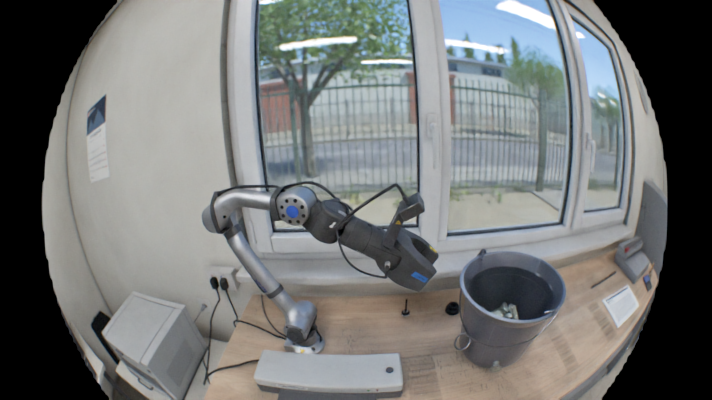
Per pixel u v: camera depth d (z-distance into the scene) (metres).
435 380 0.556
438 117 0.745
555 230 0.886
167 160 0.777
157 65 0.648
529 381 0.451
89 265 1.039
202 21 0.604
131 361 0.498
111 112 0.694
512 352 0.500
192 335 0.800
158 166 0.784
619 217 0.831
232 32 0.671
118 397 0.579
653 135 0.549
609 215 0.830
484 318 0.517
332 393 0.519
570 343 0.506
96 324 0.784
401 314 0.813
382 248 0.536
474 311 0.551
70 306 0.574
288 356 0.593
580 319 0.579
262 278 0.626
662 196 0.416
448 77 0.721
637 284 0.507
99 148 0.748
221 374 0.566
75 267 0.831
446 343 0.677
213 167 0.785
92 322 0.773
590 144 0.717
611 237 0.783
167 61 0.647
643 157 0.658
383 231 0.555
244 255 0.611
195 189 0.812
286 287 0.933
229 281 0.888
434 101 0.729
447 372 0.574
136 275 0.985
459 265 0.838
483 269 0.698
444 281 0.908
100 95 0.651
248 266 0.616
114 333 0.530
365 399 0.498
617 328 0.404
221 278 0.874
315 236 0.543
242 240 0.616
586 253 0.873
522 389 0.436
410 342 0.704
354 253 0.930
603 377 0.605
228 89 0.744
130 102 0.689
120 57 0.599
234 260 0.903
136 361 0.463
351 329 0.777
